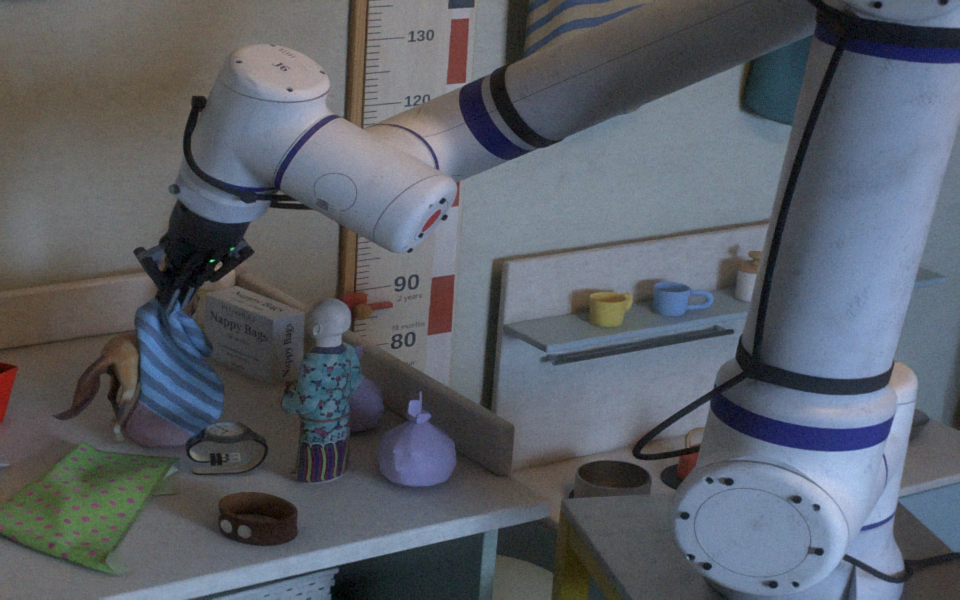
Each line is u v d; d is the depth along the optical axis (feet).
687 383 9.697
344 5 7.927
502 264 8.922
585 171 8.963
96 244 7.761
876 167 5.174
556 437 9.364
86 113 7.509
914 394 6.186
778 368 5.493
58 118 7.455
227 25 7.680
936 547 6.893
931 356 10.841
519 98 6.057
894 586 6.405
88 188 7.642
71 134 7.510
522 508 6.425
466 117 6.156
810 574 5.614
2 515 6.076
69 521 6.064
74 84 7.433
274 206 6.363
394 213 5.839
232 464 6.633
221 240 6.308
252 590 7.168
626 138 9.014
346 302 8.396
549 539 8.924
